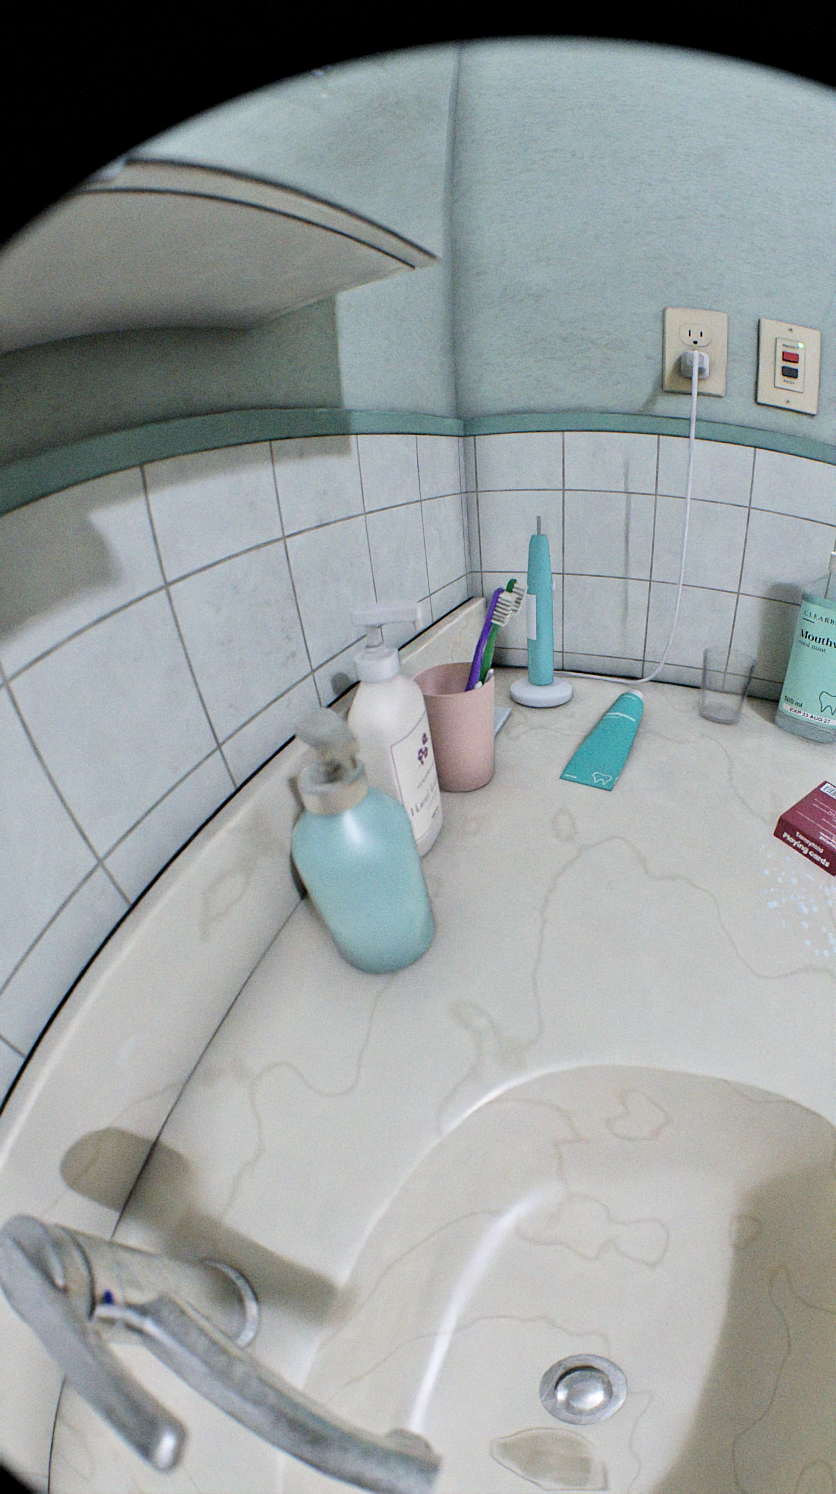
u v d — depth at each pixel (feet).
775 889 1.179
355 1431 0.239
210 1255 0.548
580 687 2.003
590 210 0.710
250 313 0.441
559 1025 0.932
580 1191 1.052
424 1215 0.809
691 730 1.747
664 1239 0.960
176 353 0.408
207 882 0.834
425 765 1.169
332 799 0.763
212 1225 0.591
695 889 1.185
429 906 1.034
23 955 0.476
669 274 0.892
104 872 0.643
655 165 0.468
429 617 1.669
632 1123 1.018
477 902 1.162
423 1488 0.186
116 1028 0.617
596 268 0.925
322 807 0.769
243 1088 0.801
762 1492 0.352
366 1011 0.947
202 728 0.826
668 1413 0.619
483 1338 0.784
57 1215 0.402
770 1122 0.865
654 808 1.413
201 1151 0.692
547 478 1.575
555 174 0.568
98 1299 0.227
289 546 0.913
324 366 0.775
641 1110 0.982
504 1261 0.929
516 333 1.182
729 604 1.753
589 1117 1.014
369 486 1.110
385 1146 0.748
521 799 1.446
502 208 0.728
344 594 1.169
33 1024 0.486
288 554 0.920
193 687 0.777
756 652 1.854
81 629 0.498
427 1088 0.834
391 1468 0.201
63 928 0.559
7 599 0.345
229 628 0.825
